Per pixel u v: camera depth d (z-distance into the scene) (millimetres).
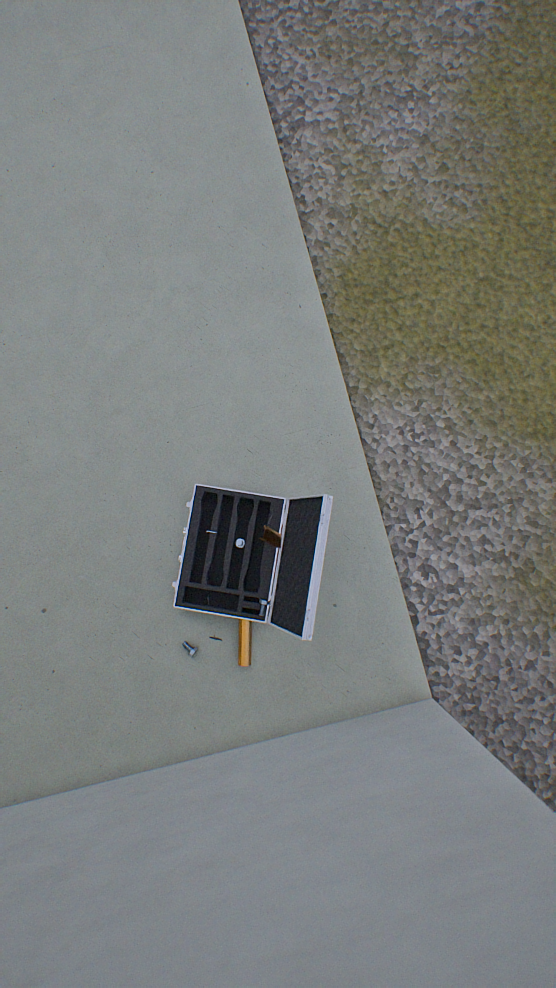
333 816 1346
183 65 2372
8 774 2079
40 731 2092
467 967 795
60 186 2330
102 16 2410
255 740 2064
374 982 811
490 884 958
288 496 2158
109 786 1999
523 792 1232
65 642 2125
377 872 1076
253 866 1212
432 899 958
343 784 1512
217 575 2095
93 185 2325
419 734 1734
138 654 2111
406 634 2088
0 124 2369
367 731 1882
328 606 2108
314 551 1803
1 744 2092
